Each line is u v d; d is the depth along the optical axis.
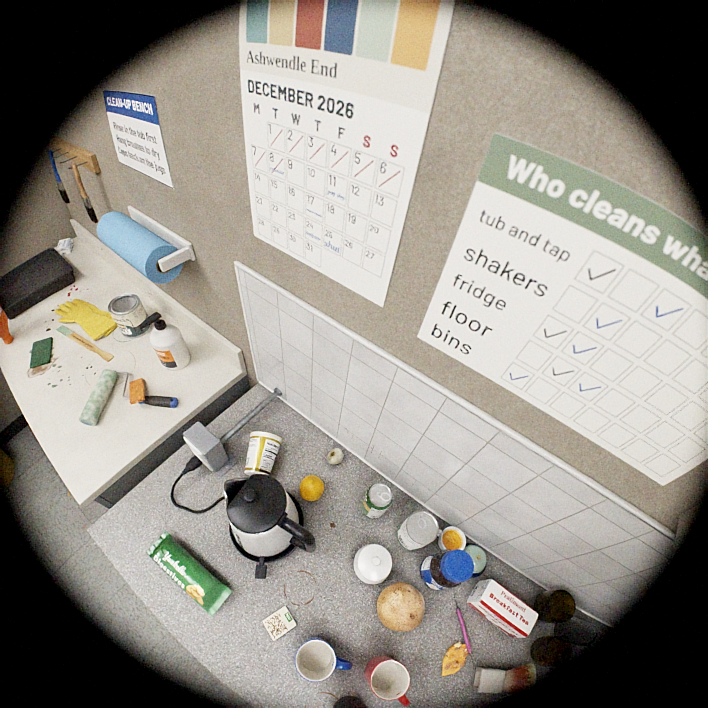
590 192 0.275
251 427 0.953
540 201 0.307
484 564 0.749
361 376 0.676
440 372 0.542
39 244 1.331
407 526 0.727
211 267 0.807
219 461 0.837
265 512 0.609
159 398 0.944
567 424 0.445
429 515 0.751
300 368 0.823
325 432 0.969
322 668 0.607
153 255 0.743
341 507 0.841
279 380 0.951
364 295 0.538
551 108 0.253
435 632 0.677
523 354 0.425
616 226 0.277
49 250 1.286
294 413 0.999
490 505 0.676
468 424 0.564
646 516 0.436
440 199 0.370
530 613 0.651
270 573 0.723
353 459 0.928
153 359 1.061
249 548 0.674
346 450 0.943
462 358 0.493
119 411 0.928
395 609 0.637
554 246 0.324
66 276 1.202
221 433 0.930
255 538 0.610
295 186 0.485
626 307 0.312
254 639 0.632
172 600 0.655
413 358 0.561
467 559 0.644
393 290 0.497
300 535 0.608
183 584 0.634
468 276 0.407
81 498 0.757
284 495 0.638
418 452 0.722
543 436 0.487
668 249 0.258
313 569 0.740
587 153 0.258
